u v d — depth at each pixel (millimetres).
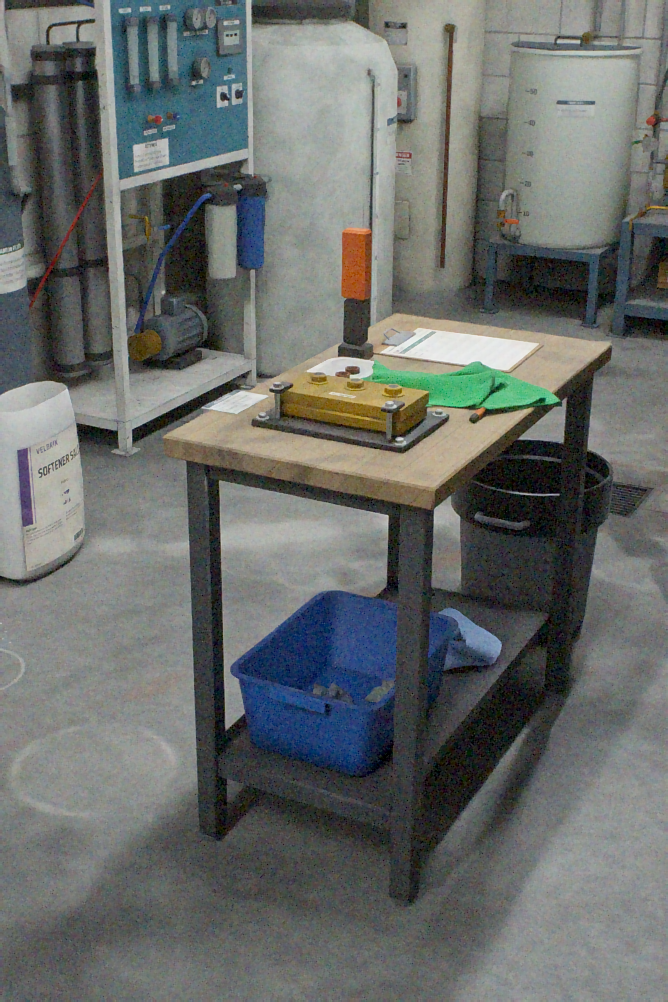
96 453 4770
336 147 5224
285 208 5285
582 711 3221
